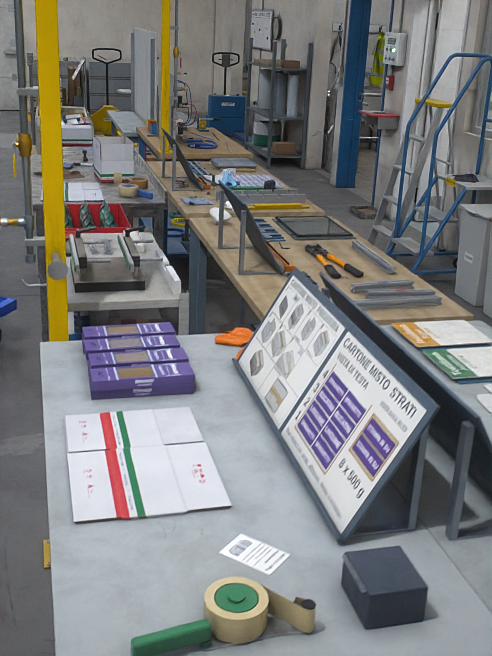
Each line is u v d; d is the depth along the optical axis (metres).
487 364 2.473
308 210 4.376
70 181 4.805
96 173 4.943
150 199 4.392
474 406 2.235
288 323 2.241
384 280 3.270
